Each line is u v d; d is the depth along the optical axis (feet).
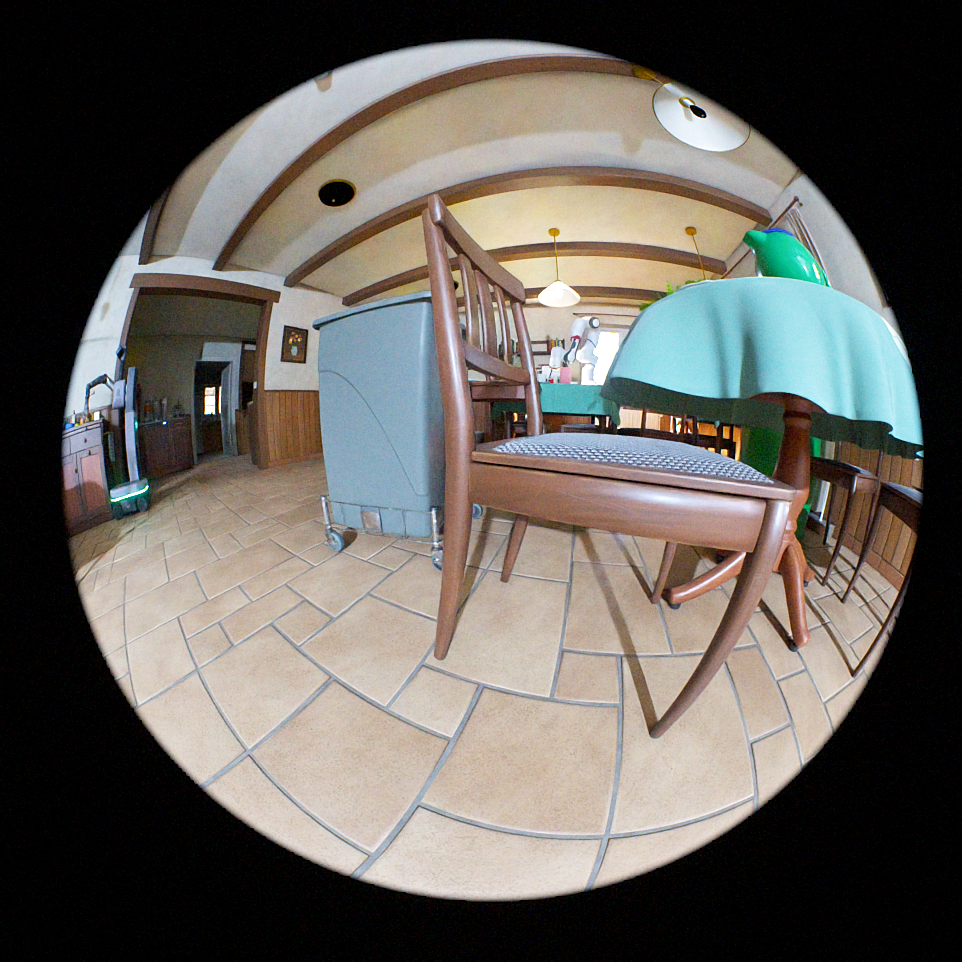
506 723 1.002
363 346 2.216
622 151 2.052
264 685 0.846
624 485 0.764
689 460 0.720
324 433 2.537
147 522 1.921
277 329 7.172
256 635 1.236
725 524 0.585
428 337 2.177
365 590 2.186
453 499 1.129
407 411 2.316
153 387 4.939
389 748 0.753
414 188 3.917
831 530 1.820
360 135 1.533
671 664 1.221
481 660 1.506
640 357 1.142
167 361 5.508
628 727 0.841
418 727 0.937
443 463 2.868
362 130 1.395
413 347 2.177
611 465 0.768
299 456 9.414
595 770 0.614
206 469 7.448
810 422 1.025
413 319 2.115
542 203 4.711
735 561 1.556
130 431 1.713
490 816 0.401
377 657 1.425
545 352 12.295
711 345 0.874
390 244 6.517
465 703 1.143
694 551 2.748
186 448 7.246
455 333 0.994
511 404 5.782
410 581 2.424
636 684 1.146
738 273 4.150
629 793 0.402
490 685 1.295
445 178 3.679
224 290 4.202
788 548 1.196
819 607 0.866
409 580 2.440
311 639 1.426
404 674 1.319
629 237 5.523
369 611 1.903
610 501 0.794
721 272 4.985
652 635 1.559
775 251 0.421
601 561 2.802
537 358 13.066
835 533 1.710
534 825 0.331
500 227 6.065
